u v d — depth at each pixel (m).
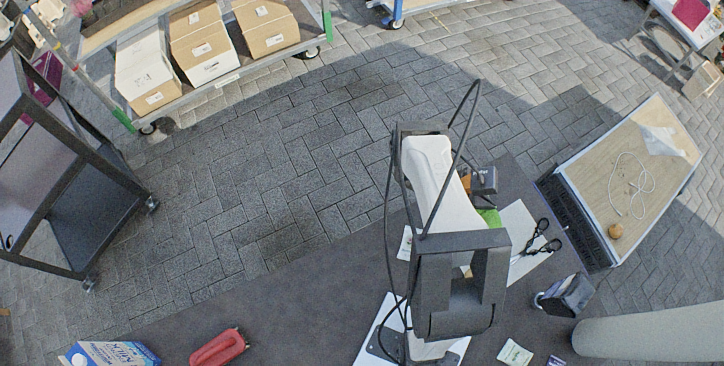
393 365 0.622
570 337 0.634
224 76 1.728
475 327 0.311
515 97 1.911
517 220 0.763
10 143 1.857
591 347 0.522
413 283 0.322
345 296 0.698
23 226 0.873
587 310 0.660
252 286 0.705
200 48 1.500
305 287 0.706
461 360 0.633
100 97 1.315
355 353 0.646
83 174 1.496
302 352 0.646
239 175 1.699
